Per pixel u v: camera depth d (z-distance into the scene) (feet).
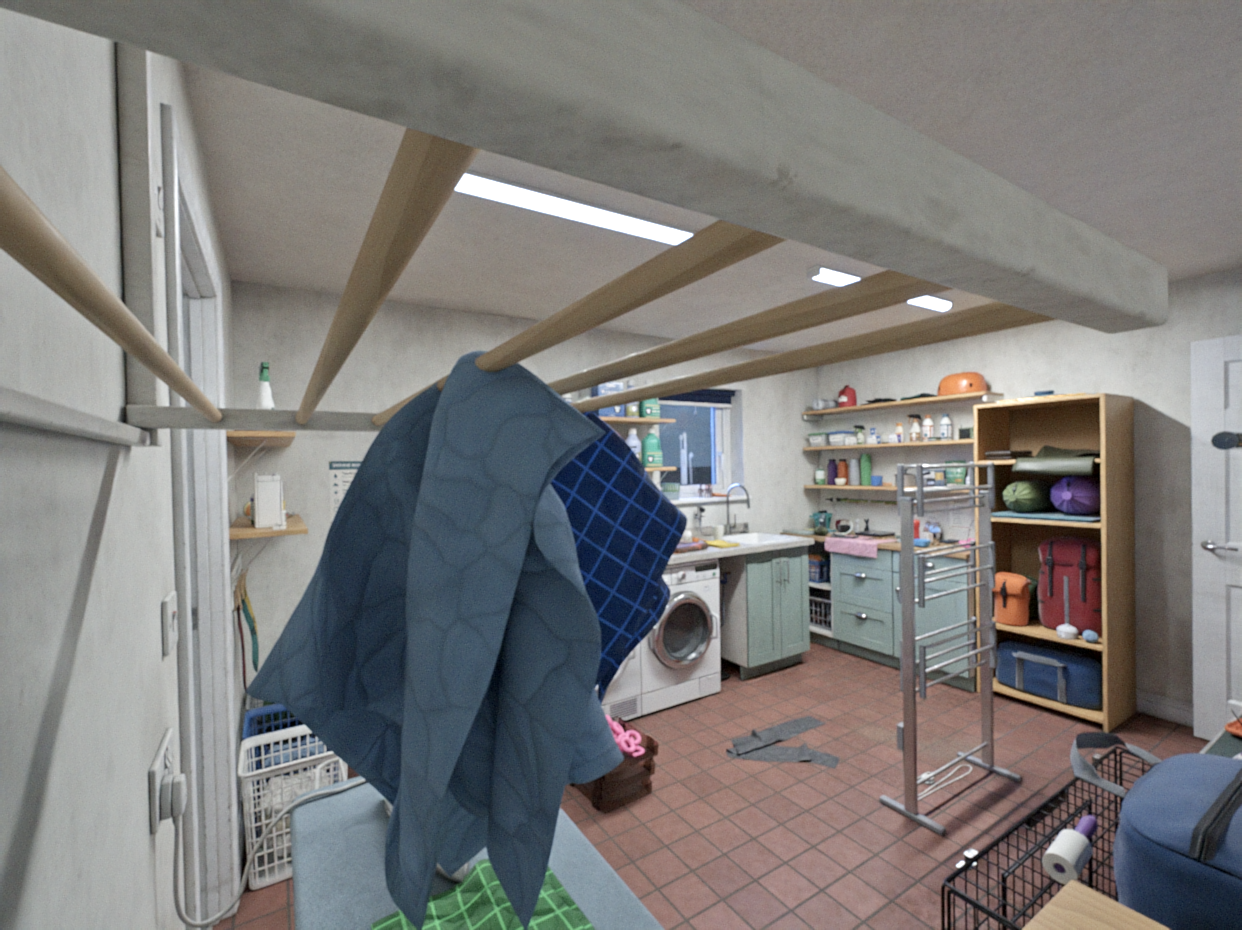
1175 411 9.532
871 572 12.602
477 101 0.282
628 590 2.161
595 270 8.370
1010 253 0.539
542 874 1.167
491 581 1.135
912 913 5.666
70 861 1.487
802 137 0.378
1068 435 10.748
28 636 1.276
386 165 5.376
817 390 15.755
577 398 11.640
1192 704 9.424
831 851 6.592
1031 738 9.149
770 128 0.361
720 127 0.338
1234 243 7.821
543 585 1.221
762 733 9.492
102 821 1.759
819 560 14.500
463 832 1.722
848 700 10.749
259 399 6.253
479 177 5.539
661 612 2.485
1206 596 8.900
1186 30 3.875
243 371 8.537
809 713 10.227
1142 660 9.974
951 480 12.444
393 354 9.698
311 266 7.969
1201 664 8.971
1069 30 3.853
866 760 8.580
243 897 6.065
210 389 5.717
